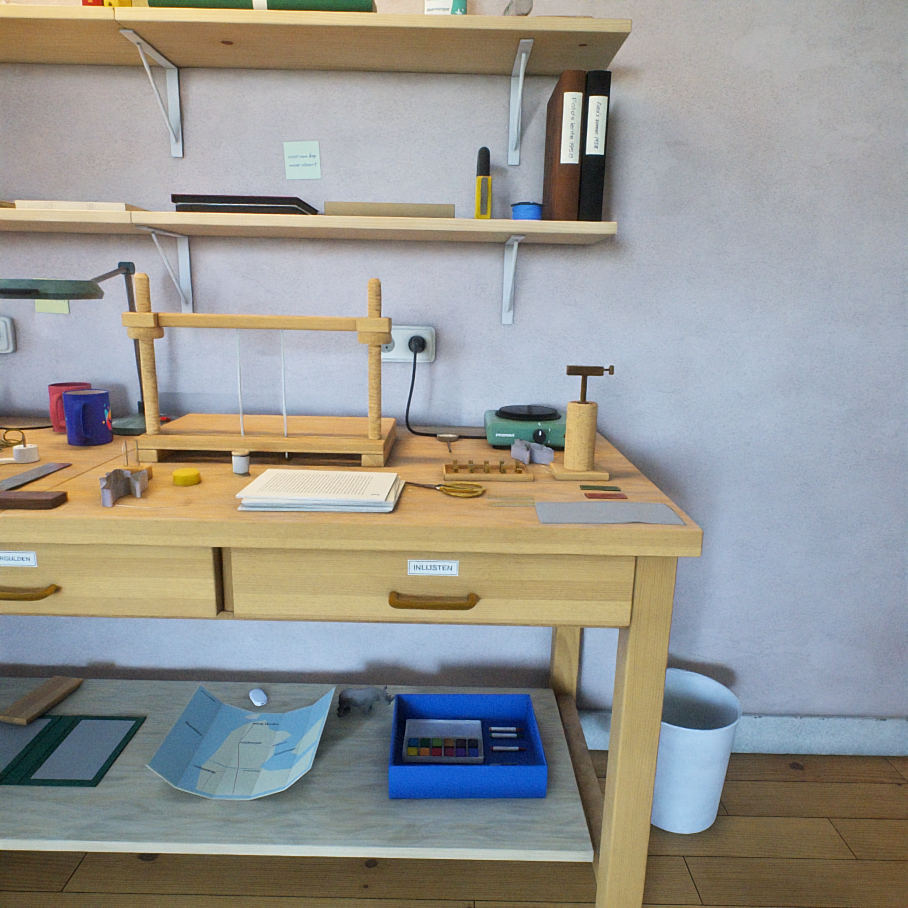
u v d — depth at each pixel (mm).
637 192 1484
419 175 1477
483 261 1518
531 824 1219
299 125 1455
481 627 1721
